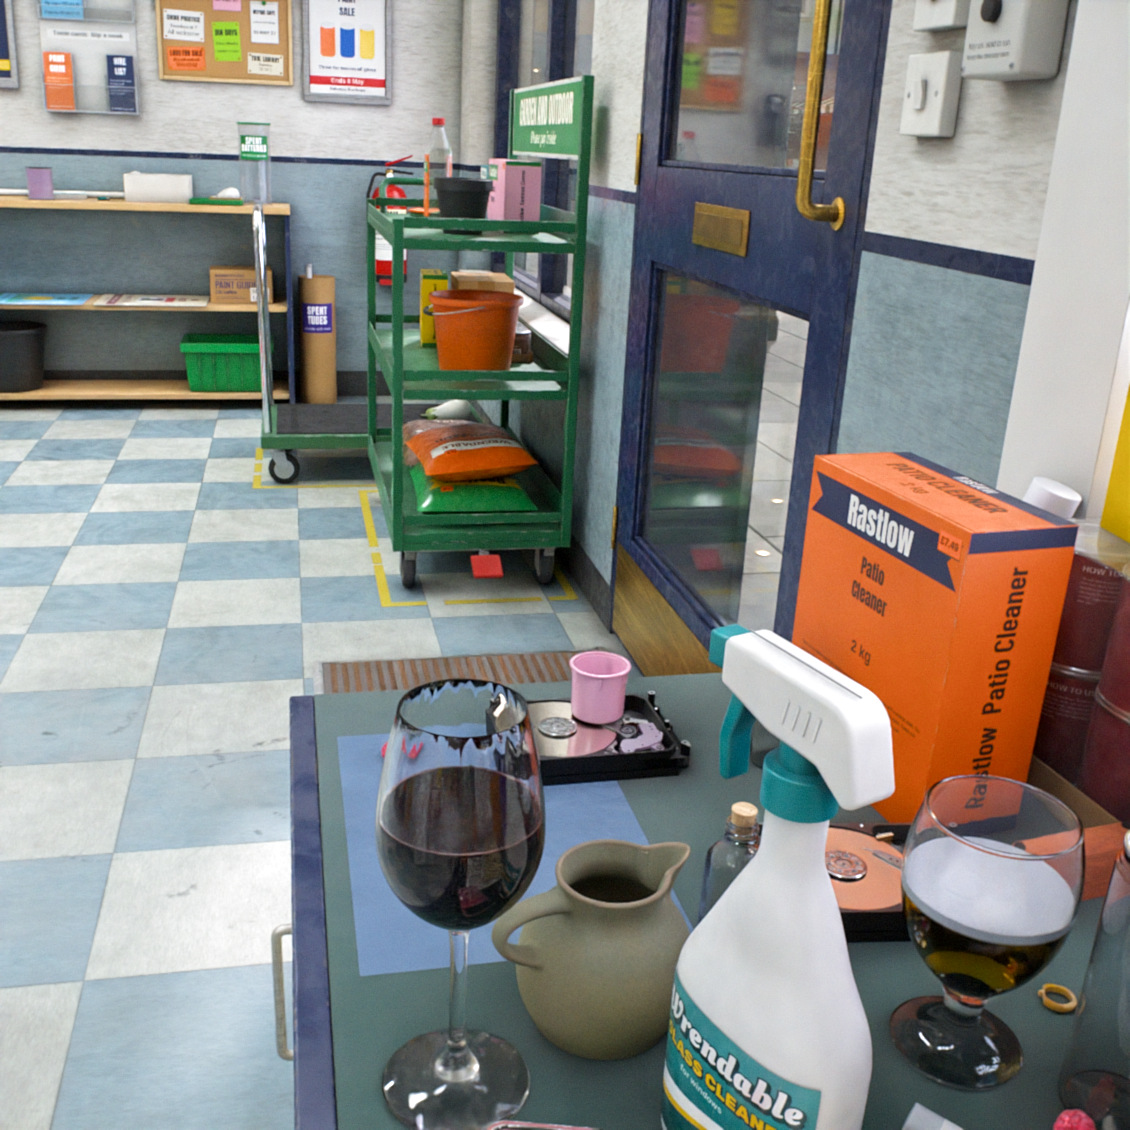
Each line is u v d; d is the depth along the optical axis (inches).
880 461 36.32
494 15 174.87
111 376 189.85
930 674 31.71
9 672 93.22
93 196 178.98
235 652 99.02
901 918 28.59
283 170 184.93
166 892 67.32
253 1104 52.79
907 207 52.90
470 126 179.62
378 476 128.30
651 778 35.89
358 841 31.87
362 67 181.85
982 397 47.63
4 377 175.92
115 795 76.85
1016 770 33.19
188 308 177.78
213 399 191.89
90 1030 56.58
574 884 26.32
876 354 56.24
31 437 163.43
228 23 175.54
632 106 94.50
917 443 52.79
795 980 19.01
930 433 51.67
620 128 98.11
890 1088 24.18
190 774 79.88
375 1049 24.57
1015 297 45.18
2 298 175.76
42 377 181.21
